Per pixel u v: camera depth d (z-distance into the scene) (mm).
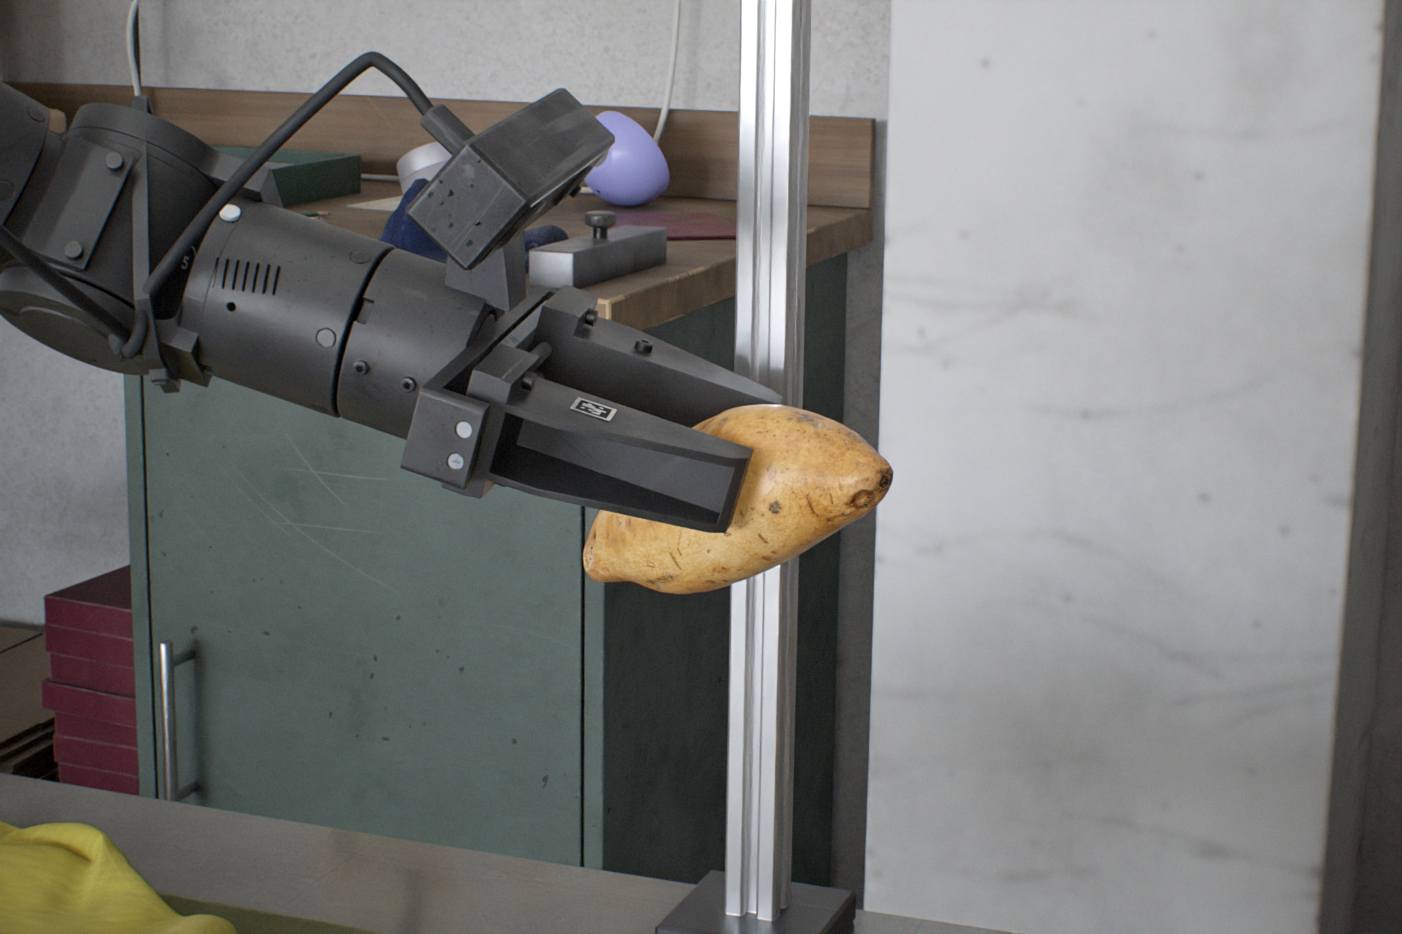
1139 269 1786
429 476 726
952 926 935
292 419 2050
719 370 827
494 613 2017
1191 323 1780
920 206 1836
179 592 2123
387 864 987
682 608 2147
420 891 960
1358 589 1860
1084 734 1868
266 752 2122
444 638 2038
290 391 783
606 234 2005
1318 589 1784
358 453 2034
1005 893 1915
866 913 947
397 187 2619
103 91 2787
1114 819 1872
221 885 961
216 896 950
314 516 2060
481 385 730
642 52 2586
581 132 802
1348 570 1777
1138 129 1767
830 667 2574
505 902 951
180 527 2110
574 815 2026
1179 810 1852
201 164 794
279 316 769
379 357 768
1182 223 1769
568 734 2014
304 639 2087
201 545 2106
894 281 1854
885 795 1935
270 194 806
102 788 2519
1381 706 2106
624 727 2044
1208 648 1821
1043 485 1843
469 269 722
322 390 777
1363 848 2135
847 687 2639
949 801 1917
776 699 890
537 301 839
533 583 1999
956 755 1908
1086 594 1847
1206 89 1745
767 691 891
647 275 2016
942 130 1819
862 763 2650
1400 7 1792
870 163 2485
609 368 815
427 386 721
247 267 771
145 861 983
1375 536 1958
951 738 1907
